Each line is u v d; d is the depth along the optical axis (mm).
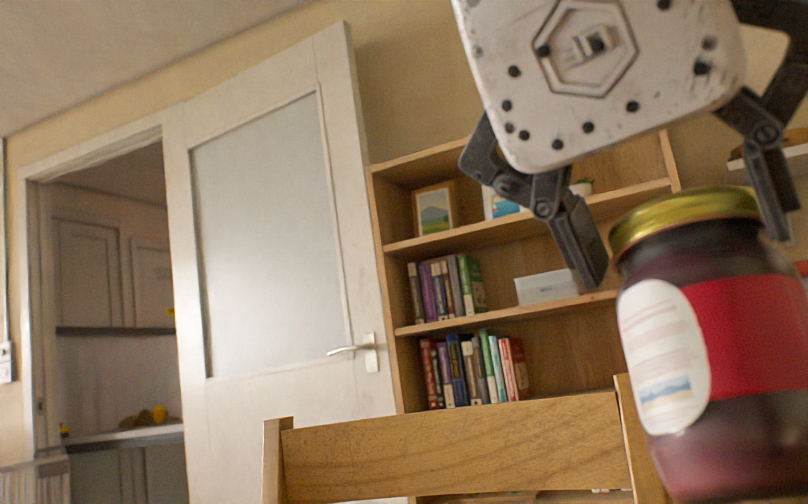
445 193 1856
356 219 1919
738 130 247
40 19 2197
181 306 2324
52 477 2642
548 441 541
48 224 2968
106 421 3516
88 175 3672
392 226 1858
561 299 1543
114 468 3648
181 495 4041
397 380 1695
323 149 2010
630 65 241
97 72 2594
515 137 272
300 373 1988
